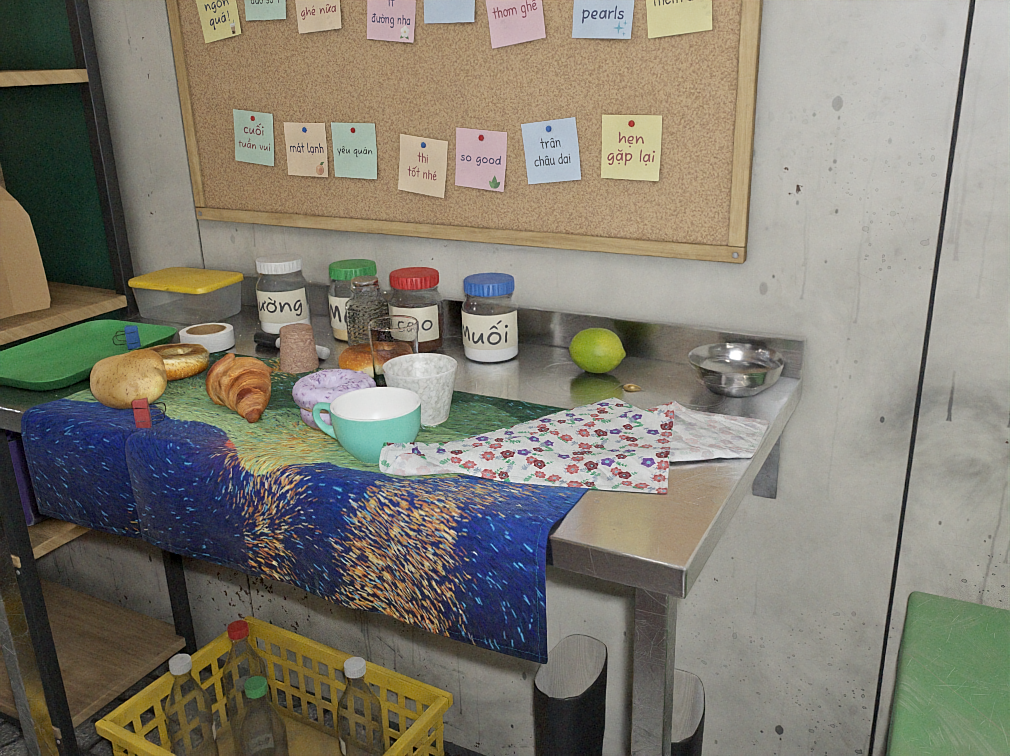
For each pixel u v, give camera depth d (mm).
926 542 1107
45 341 1279
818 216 1046
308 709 1748
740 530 1218
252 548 932
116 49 1464
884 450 1096
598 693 1271
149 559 1857
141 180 1530
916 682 904
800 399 1124
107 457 999
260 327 1366
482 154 1206
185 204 1501
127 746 1418
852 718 1228
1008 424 1022
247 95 1356
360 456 892
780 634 1239
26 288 1474
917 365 1047
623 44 1076
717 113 1051
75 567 1993
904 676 914
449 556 810
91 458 1010
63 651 1775
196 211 1471
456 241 1282
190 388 1122
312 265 1416
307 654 1638
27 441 1059
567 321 1223
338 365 1193
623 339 1193
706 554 768
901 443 1084
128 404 1043
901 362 1055
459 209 1249
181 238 1529
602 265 1190
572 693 1366
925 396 1054
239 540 938
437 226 1268
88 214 1575
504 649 815
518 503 818
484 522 791
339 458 919
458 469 865
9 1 1502
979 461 1049
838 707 1233
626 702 1400
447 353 1228
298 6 1265
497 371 1155
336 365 1193
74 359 1235
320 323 1378
